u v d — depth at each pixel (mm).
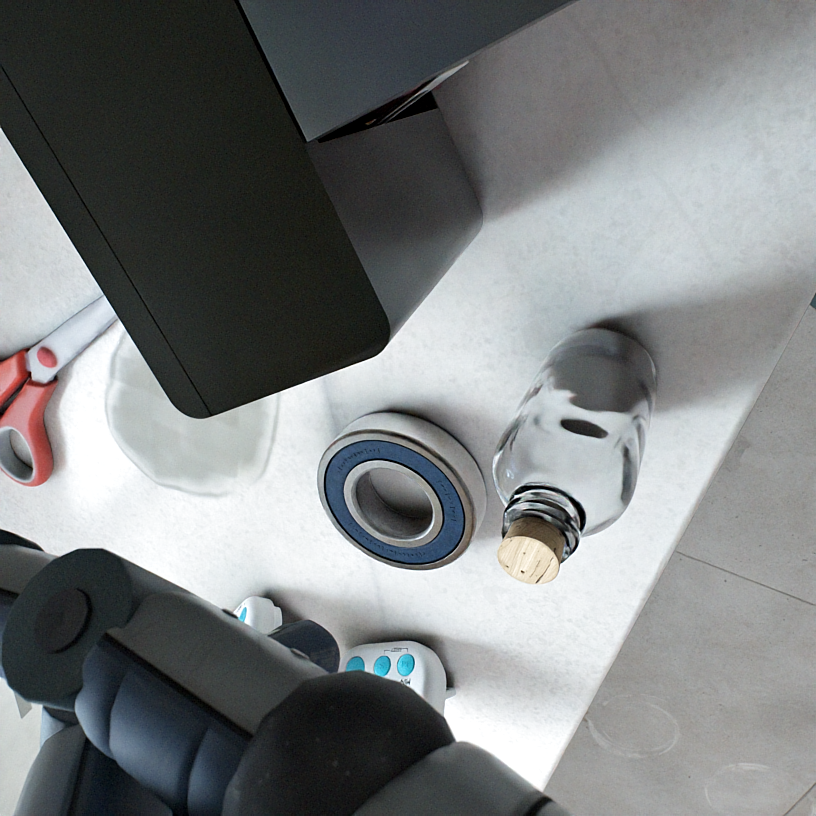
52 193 145
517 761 379
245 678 67
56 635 75
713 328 227
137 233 144
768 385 1111
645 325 235
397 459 283
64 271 326
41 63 133
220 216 137
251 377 152
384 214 152
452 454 280
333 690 63
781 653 1354
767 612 1320
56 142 139
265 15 119
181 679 68
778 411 1125
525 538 167
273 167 130
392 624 362
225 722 64
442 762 58
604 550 287
